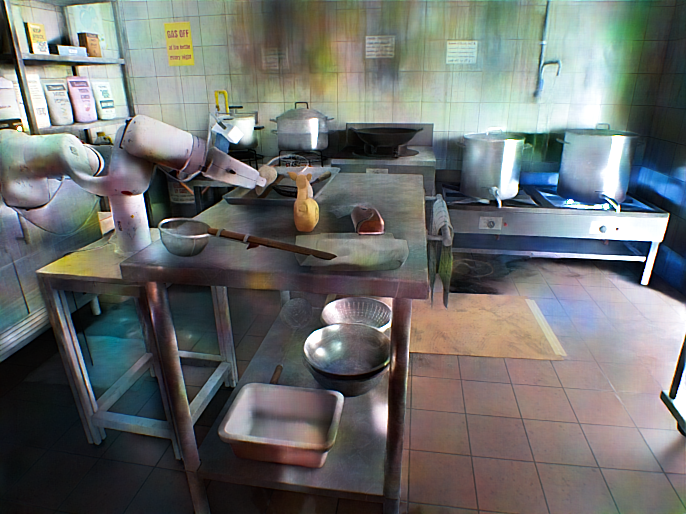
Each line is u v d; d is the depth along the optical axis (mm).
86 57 2376
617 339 2012
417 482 1302
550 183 3037
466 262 2907
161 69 3223
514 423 1524
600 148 2434
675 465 1328
